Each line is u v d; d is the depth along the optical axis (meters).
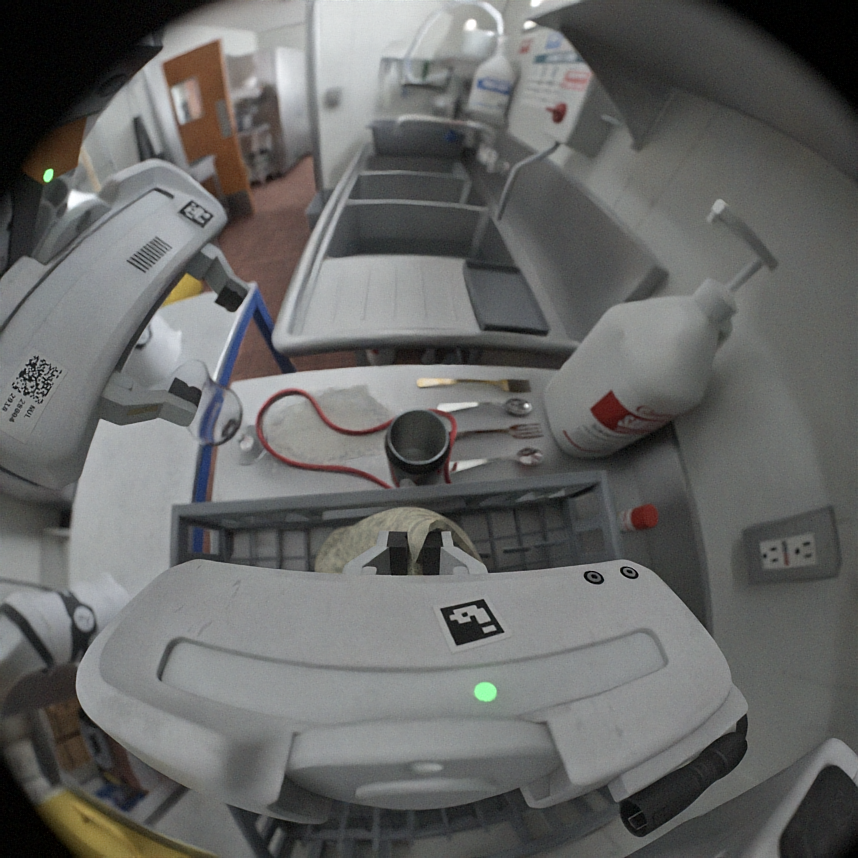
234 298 0.121
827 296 0.094
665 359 0.220
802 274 0.112
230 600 0.063
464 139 0.786
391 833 0.187
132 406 0.063
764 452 0.218
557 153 0.421
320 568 0.236
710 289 0.165
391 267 0.519
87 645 0.131
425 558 0.126
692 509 0.321
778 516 0.201
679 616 0.070
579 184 0.377
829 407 0.128
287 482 0.323
